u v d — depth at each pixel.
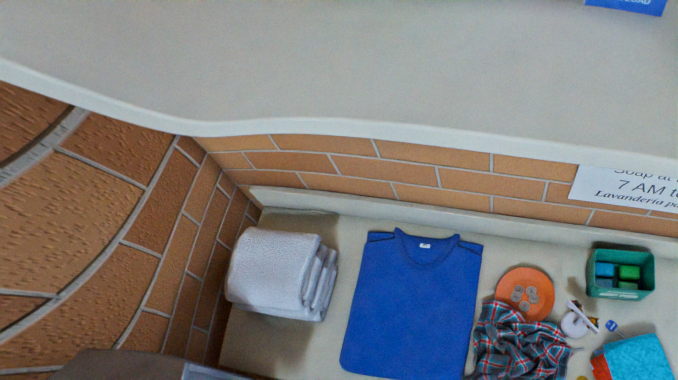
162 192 0.637
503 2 0.304
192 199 0.714
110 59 0.279
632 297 0.846
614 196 0.715
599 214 0.791
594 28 0.295
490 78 0.275
